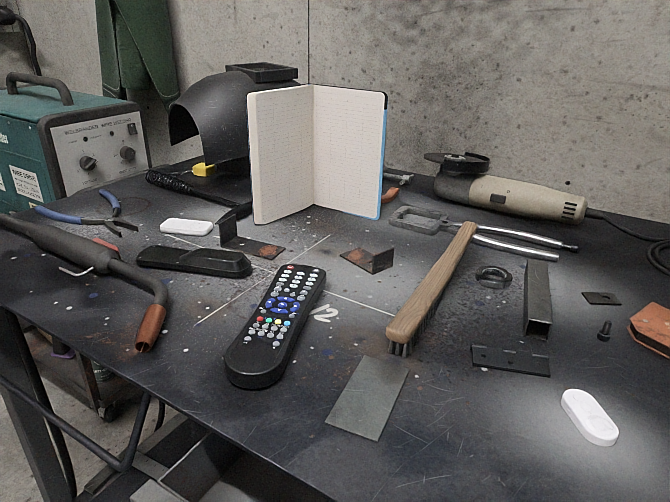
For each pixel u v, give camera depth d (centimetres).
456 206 88.5
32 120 106.2
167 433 119.9
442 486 36.9
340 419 42.4
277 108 72.9
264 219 78.5
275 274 64.9
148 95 146.5
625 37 79.2
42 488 93.9
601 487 37.1
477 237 74.0
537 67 87.7
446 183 87.6
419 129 104.4
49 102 121.1
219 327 54.1
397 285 63.1
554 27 84.0
